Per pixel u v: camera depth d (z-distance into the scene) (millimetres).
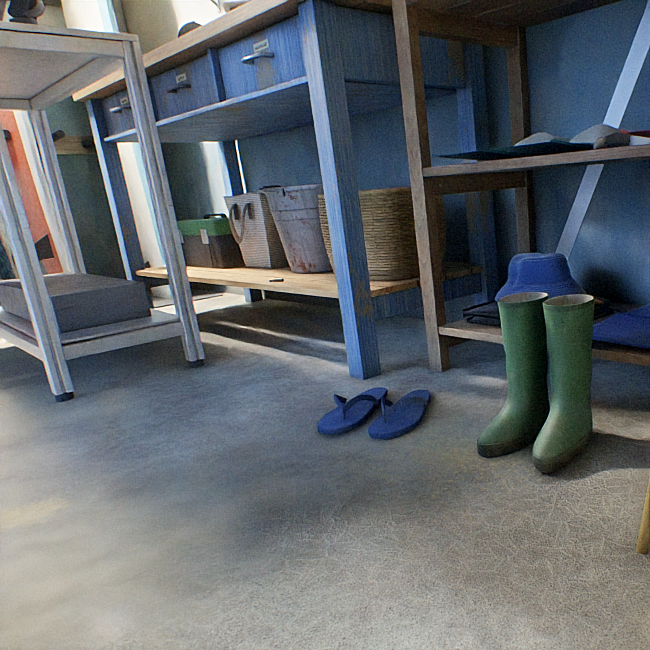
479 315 1541
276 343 2035
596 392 1352
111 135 2345
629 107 1508
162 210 1686
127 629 708
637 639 633
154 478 1096
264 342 2062
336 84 1397
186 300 1770
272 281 1849
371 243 1653
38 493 1072
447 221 2020
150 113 1632
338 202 1446
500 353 1713
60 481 1114
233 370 1752
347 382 1560
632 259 1607
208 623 707
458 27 1474
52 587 798
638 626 651
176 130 2169
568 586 723
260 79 1591
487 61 1754
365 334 1550
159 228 1710
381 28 1486
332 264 1812
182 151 3156
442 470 1040
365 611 707
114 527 937
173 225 1711
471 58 1688
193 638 685
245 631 690
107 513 982
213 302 2965
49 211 2663
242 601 742
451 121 1900
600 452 1061
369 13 1456
